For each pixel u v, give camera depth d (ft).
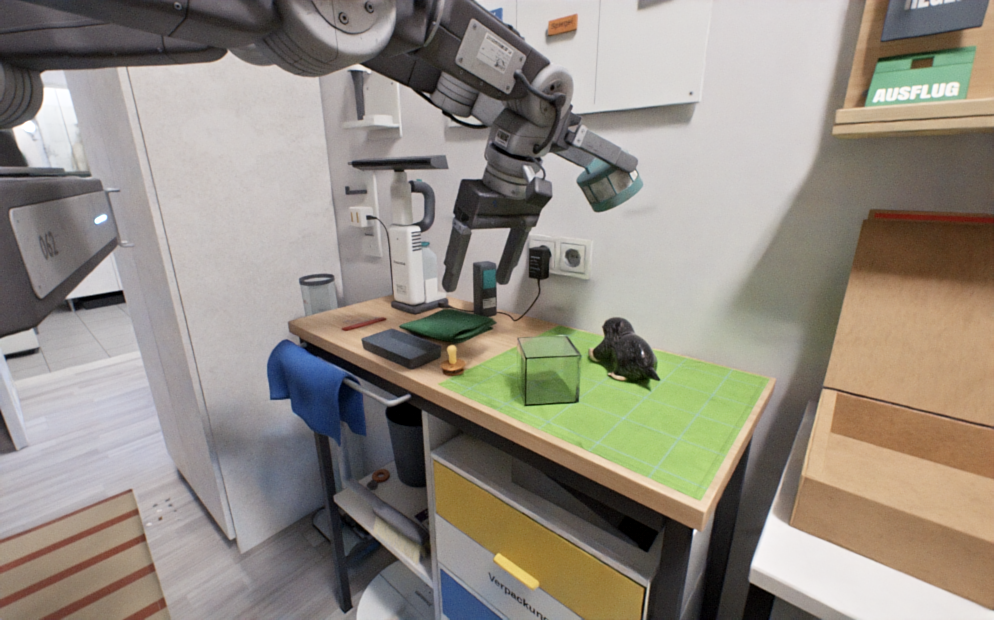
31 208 0.888
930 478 1.635
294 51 1.017
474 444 2.571
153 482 5.863
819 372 2.184
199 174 3.792
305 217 4.567
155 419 7.366
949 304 1.710
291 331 3.257
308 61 1.045
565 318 3.121
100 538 4.957
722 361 2.479
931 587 1.224
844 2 1.819
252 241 4.221
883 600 1.189
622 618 1.835
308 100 4.364
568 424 1.903
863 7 1.787
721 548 2.591
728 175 2.244
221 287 4.093
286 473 4.966
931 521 1.194
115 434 6.955
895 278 1.815
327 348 2.930
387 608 3.833
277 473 4.882
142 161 3.487
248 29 0.891
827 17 1.864
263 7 0.894
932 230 1.768
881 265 1.848
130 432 7.004
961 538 1.162
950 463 1.690
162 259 3.715
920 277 1.770
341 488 5.591
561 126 1.944
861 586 1.229
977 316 1.660
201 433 4.314
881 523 1.269
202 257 3.930
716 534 2.591
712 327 2.471
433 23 1.182
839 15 1.838
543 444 1.821
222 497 4.474
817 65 1.920
